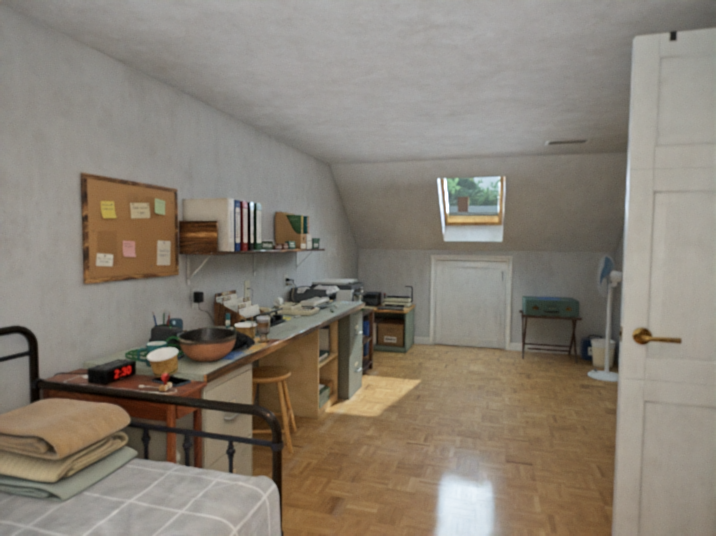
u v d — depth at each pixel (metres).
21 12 1.691
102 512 1.217
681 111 1.586
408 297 5.787
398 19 1.718
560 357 5.217
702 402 1.615
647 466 1.679
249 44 1.947
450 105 2.782
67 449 1.292
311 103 2.767
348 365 3.725
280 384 2.834
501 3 1.598
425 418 3.363
